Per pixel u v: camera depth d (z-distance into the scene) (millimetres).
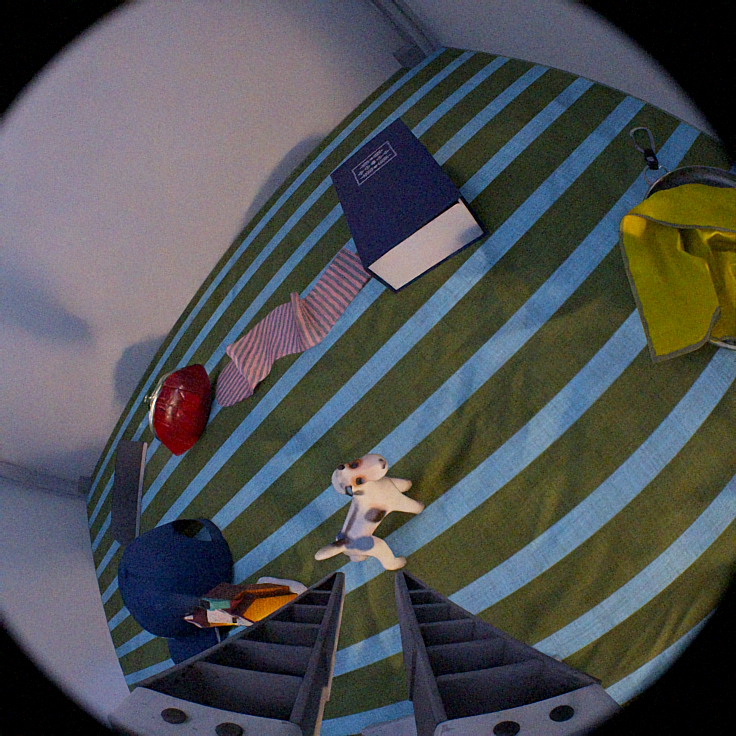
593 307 273
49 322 590
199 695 58
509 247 337
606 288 268
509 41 360
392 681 273
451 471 314
